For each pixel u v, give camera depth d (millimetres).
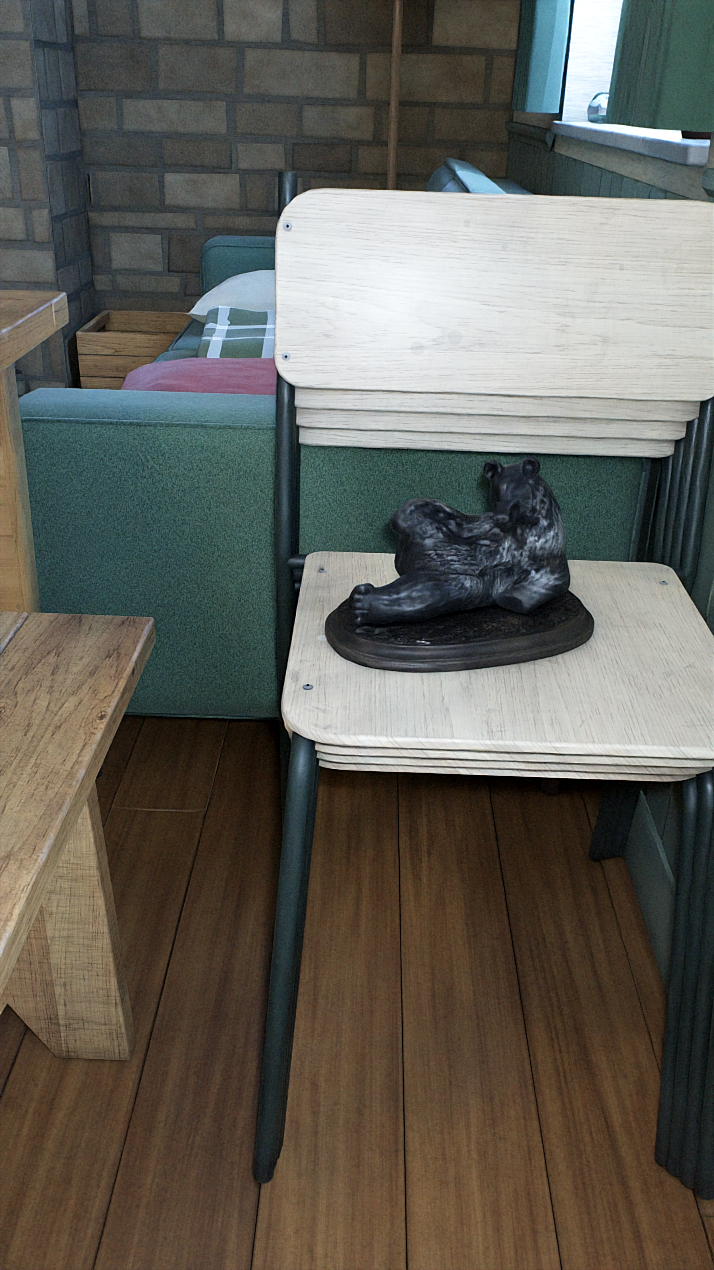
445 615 914
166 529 1394
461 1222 1018
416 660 867
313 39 3151
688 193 1364
